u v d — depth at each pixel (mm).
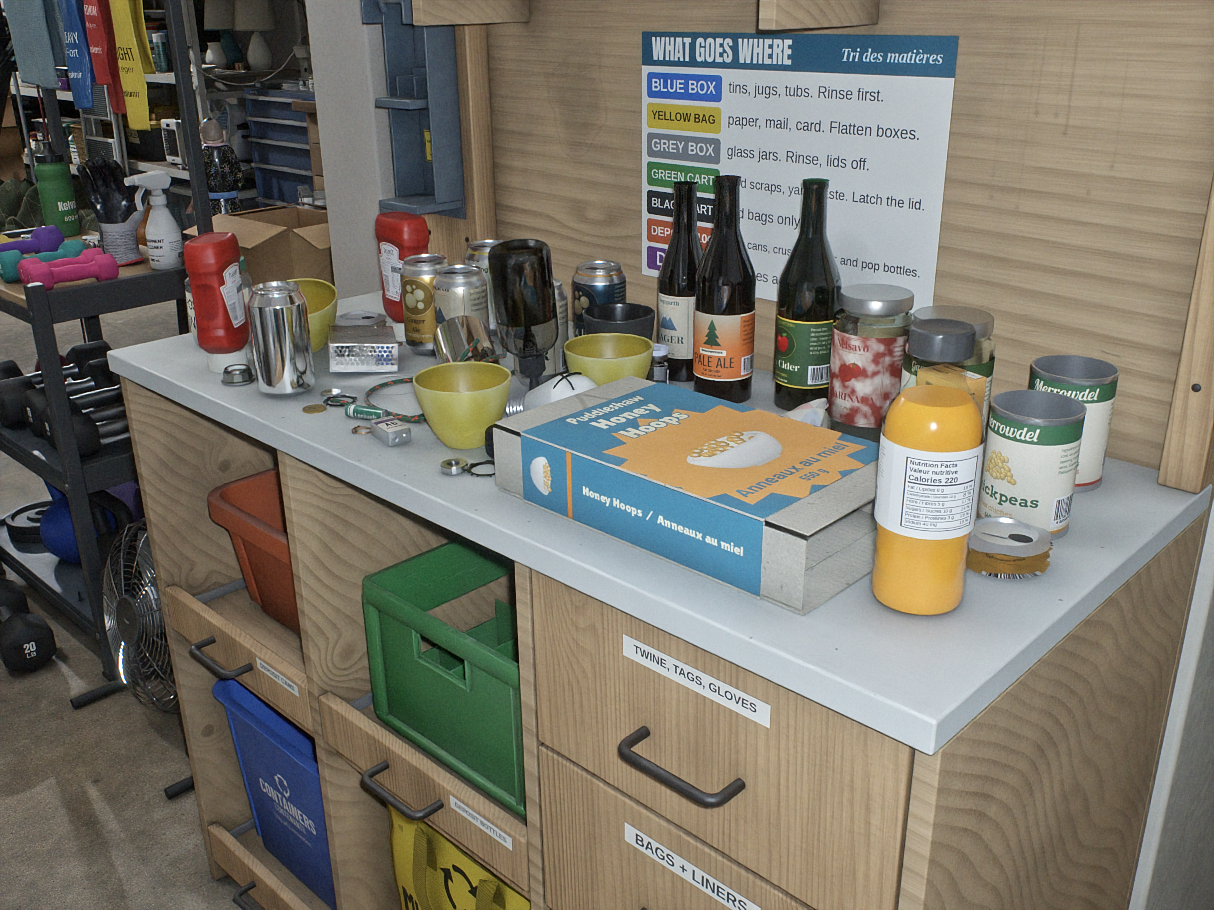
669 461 951
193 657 1715
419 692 1318
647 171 1443
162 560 1637
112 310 2208
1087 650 916
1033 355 1152
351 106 1780
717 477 918
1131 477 1081
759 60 1280
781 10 1051
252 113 5548
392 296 1525
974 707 766
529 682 1055
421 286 1438
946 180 1165
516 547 989
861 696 762
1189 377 1016
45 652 2441
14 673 2437
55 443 2311
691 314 1330
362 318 1562
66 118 7146
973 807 815
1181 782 1315
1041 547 894
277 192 5591
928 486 800
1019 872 936
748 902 922
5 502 3272
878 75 1184
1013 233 1131
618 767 995
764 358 1396
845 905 845
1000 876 902
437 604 1425
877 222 1233
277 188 5580
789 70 1257
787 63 1256
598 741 1005
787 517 849
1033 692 846
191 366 1449
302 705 1423
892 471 814
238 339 1411
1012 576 893
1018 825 902
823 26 1103
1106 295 1084
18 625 2406
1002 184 1125
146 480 1588
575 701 1013
